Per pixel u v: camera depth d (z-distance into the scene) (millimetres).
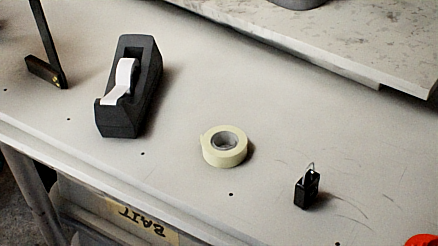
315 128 645
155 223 922
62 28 852
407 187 568
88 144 645
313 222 540
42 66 728
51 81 733
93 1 914
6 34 847
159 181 593
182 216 577
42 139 677
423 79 622
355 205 554
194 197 573
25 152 688
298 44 700
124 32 833
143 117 669
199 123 663
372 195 562
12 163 894
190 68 752
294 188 575
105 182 620
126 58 674
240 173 596
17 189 1951
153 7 888
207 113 676
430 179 575
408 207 548
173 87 721
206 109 682
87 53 794
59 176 1028
